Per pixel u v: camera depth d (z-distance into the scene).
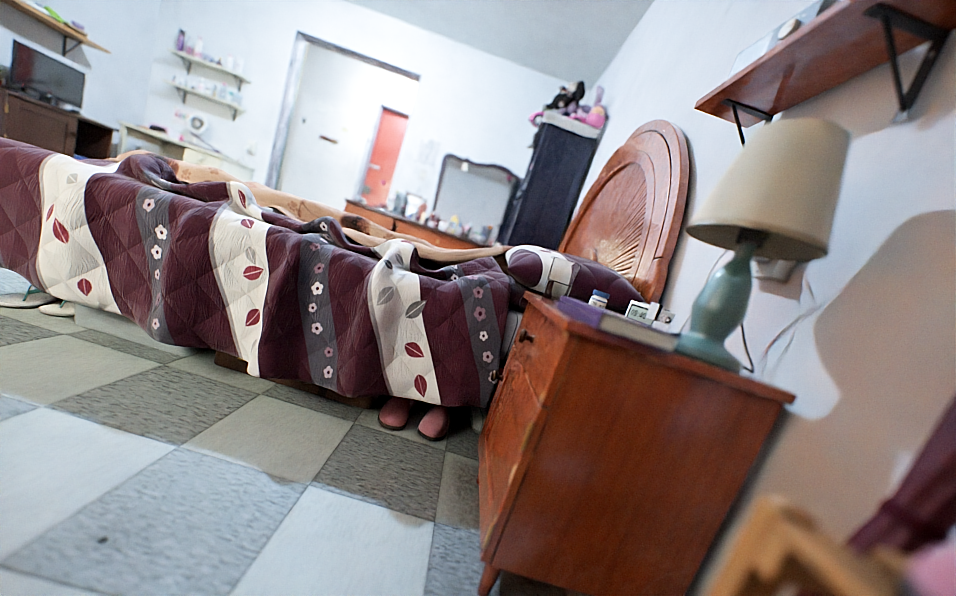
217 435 0.837
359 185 4.601
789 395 0.532
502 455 0.714
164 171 1.148
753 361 0.667
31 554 0.497
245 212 1.113
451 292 1.024
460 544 0.760
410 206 3.408
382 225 3.041
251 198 1.109
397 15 3.159
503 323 1.024
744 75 0.702
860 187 0.574
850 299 0.535
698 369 0.526
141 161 1.069
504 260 1.395
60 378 0.851
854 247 0.553
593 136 2.306
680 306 0.939
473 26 2.959
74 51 2.726
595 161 2.313
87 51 2.804
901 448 0.427
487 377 1.049
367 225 1.381
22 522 0.531
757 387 0.530
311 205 1.356
